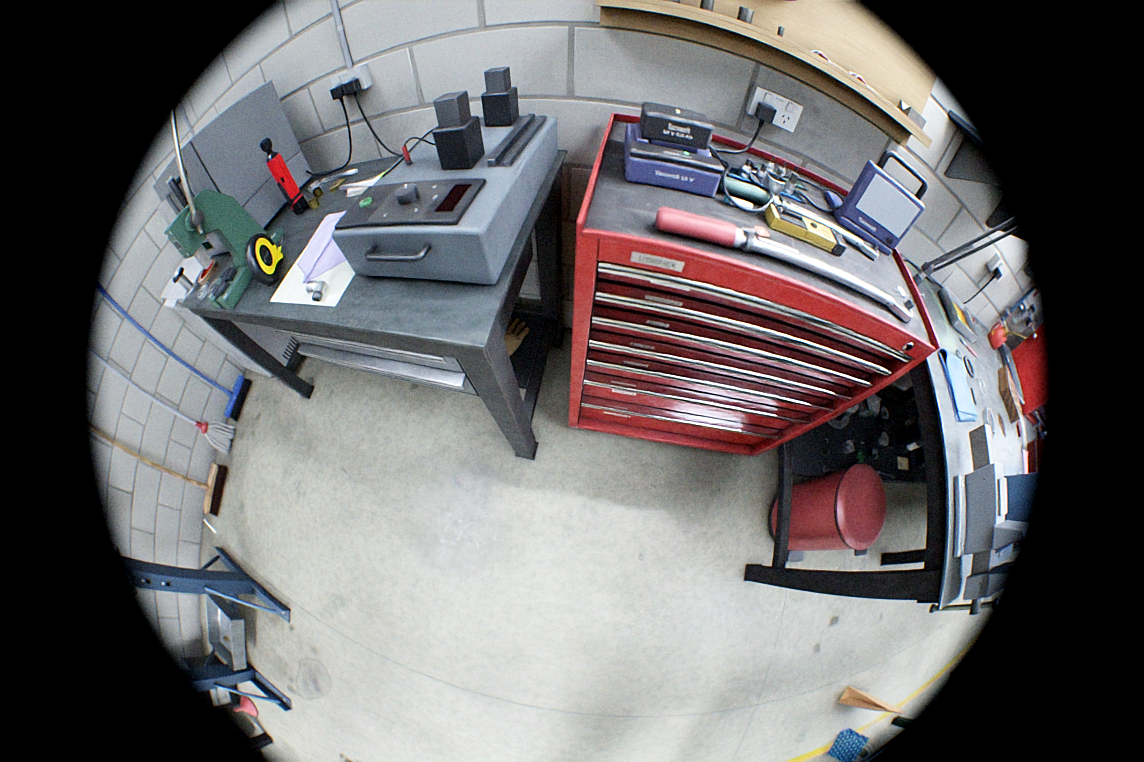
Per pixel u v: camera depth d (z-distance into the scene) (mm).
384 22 320
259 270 435
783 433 876
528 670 879
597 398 925
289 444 1204
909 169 255
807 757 470
